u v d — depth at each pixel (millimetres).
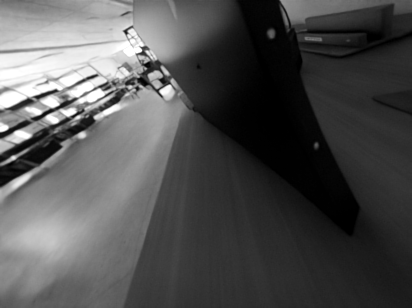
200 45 106
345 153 169
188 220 191
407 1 364
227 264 152
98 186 1481
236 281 144
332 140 182
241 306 137
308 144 101
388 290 121
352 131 183
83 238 1119
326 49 326
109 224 1068
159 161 1252
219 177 207
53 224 1434
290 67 82
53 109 3067
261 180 179
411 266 123
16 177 2824
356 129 183
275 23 70
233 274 147
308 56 351
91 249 1020
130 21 5329
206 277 155
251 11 61
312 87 260
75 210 1402
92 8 3376
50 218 1530
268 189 170
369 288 122
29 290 1095
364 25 289
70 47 4040
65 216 1420
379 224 135
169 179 252
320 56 330
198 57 124
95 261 951
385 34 277
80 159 2336
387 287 121
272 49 72
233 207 175
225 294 144
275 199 162
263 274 139
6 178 2793
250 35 64
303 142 98
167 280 170
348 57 290
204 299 149
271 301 132
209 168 225
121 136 2222
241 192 180
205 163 236
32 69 5766
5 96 5605
